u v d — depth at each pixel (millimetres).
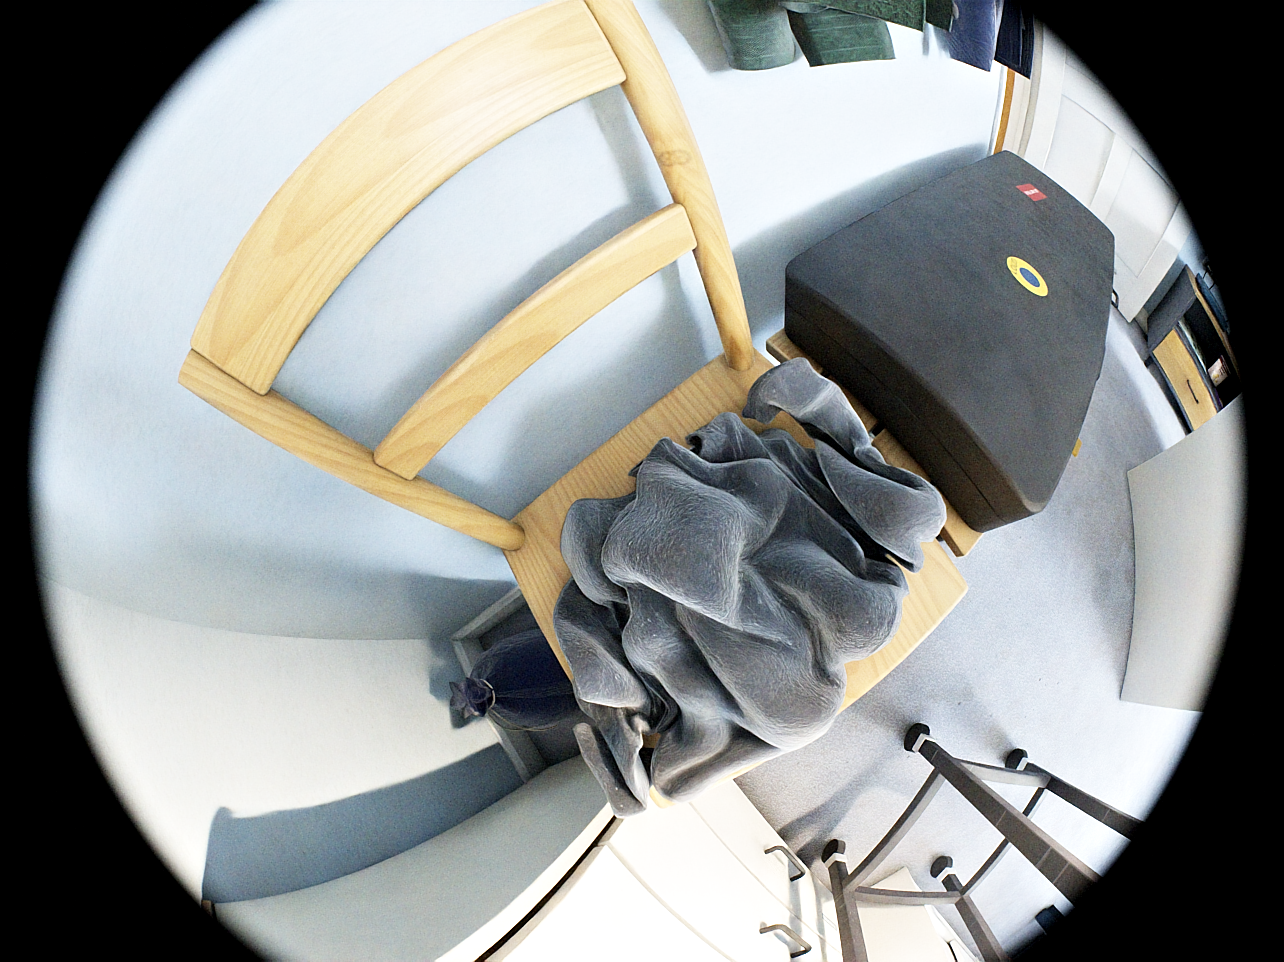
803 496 292
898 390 280
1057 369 182
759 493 301
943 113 236
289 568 322
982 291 235
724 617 245
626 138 207
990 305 228
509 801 483
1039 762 280
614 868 202
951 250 259
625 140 209
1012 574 515
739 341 359
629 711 302
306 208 96
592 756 252
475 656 844
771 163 283
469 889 146
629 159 226
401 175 119
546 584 399
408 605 583
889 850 287
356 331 215
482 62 86
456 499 333
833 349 338
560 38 89
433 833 355
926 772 445
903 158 329
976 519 256
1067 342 178
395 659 618
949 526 291
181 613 186
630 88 136
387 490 260
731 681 233
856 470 249
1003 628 488
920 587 272
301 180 82
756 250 394
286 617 371
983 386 217
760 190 312
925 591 269
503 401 378
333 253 127
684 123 161
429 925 79
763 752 227
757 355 403
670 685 259
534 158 191
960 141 308
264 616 331
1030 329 203
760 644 247
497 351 242
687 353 498
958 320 240
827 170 316
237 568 251
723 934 162
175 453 127
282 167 80
